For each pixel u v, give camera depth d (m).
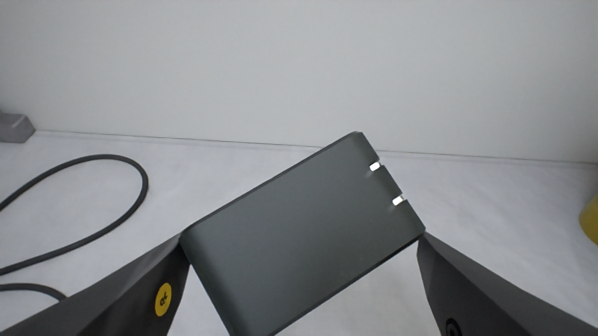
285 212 0.108
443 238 0.380
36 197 0.407
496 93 0.412
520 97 0.413
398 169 0.453
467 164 0.463
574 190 0.434
